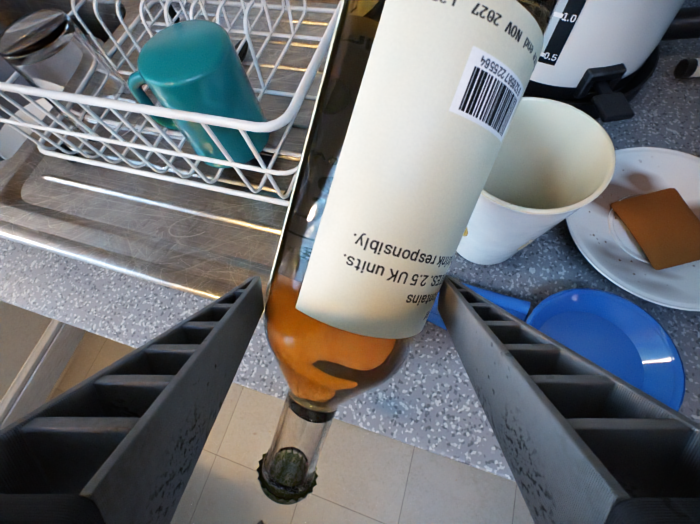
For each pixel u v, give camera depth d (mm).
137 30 483
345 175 104
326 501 1001
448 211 108
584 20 263
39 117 604
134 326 300
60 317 312
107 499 52
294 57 424
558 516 61
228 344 104
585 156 207
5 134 572
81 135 298
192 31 266
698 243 257
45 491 68
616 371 238
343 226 107
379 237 106
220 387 97
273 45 438
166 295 308
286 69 417
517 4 89
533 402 70
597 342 246
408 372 259
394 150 98
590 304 251
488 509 950
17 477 63
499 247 238
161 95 260
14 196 381
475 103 96
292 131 375
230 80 267
